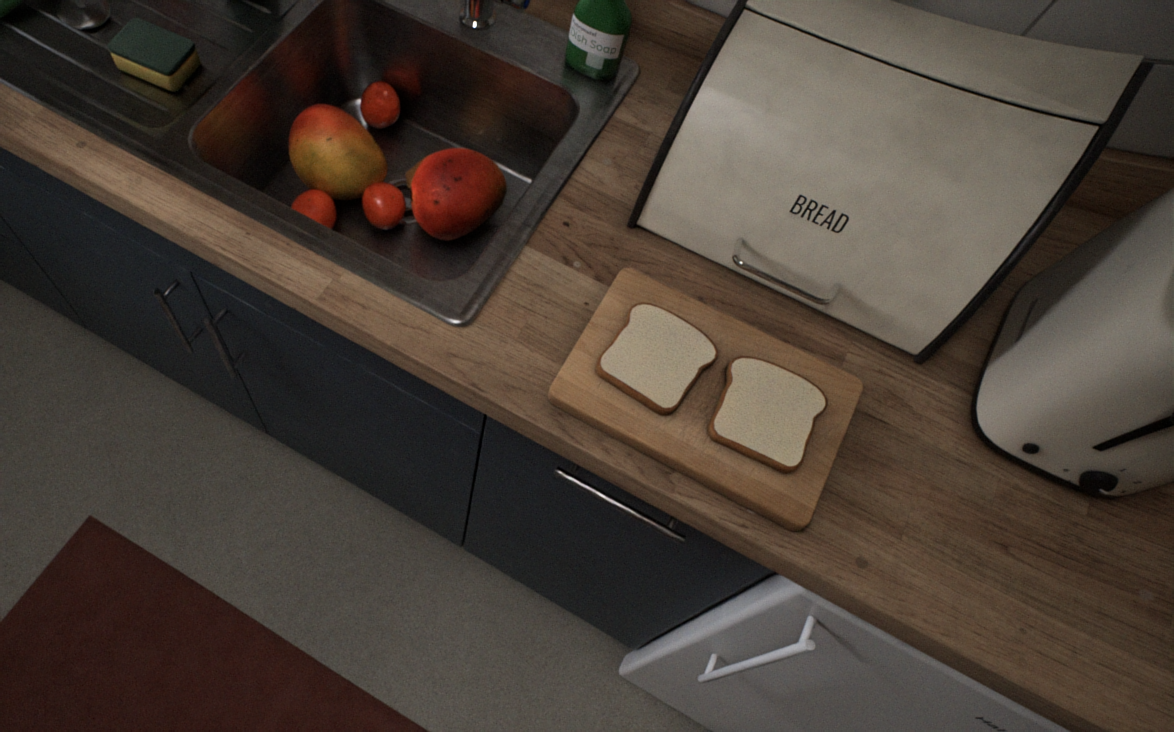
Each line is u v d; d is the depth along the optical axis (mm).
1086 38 841
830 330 862
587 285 871
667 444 767
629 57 1030
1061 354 716
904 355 853
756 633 956
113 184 894
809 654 922
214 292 1084
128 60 948
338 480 1721
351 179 1050
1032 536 770
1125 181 913
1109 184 920
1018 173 743
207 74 981
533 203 914
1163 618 744
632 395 782
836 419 789
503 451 998
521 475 1033
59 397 1770
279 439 1573
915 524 769
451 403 961
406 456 1228
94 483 1688
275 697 1517
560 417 798
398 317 839
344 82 1168
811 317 868
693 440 770
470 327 839
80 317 1617
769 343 824
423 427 1081
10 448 1711
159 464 1714
